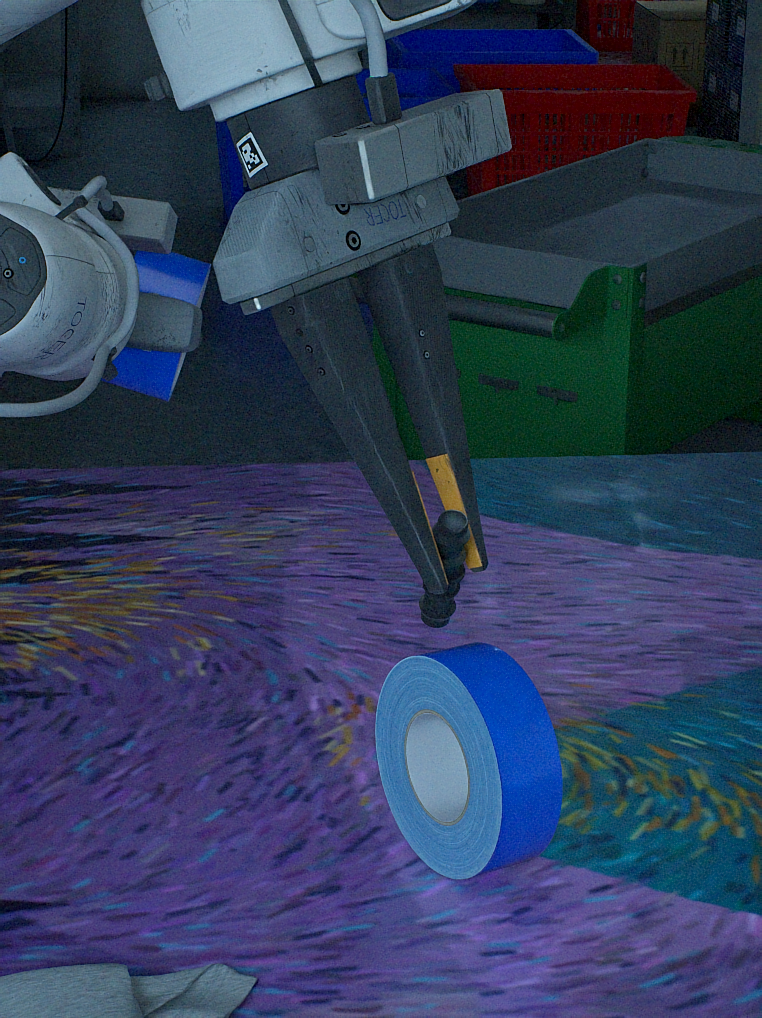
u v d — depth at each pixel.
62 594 1.929
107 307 1.432
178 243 6.361
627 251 3.255
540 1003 1.376
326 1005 1.370
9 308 1.322
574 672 1.806
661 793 1.624
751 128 5.502
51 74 7.780
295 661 1.815
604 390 2.999
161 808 1.590
